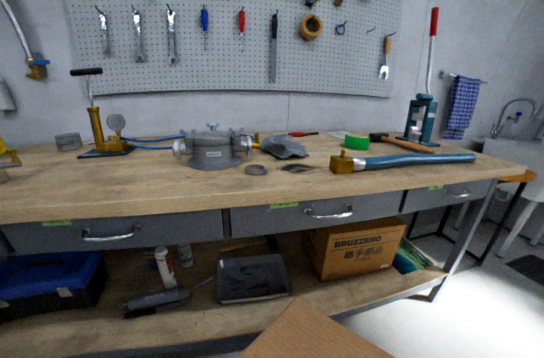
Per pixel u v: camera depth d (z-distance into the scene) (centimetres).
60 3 74.7
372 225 93.2
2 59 77.1
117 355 66.9
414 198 66.3
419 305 107.1
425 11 111.3
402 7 107.7
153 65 92.2
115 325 72.0
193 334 72.6
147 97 99.1
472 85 131.3
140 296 80.8
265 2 92.0
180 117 106.6
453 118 137.0
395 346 87.0
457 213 197.2
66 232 44.3
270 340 48.0
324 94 119.0
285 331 50.4
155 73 93.8
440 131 150.0
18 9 72.7
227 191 44.6
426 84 95.7
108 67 87.5
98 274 85.0
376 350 44.4
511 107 161.3
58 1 74.3
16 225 40.7
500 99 154.1
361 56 112.4
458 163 69.3
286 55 104.1
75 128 95.4
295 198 48.2
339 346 46.1
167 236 50.9
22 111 85.8
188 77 98.1
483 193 77.5
